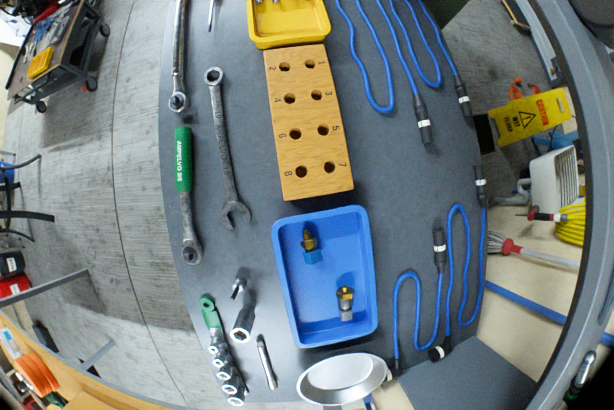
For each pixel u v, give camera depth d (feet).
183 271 0.891
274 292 0.883
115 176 3.699
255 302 0.875
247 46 1.047
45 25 2.517
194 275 0.890
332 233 0.911
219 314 0.861
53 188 3.624
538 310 0.643
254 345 0.835
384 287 0.883
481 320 1.027
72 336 2.940
